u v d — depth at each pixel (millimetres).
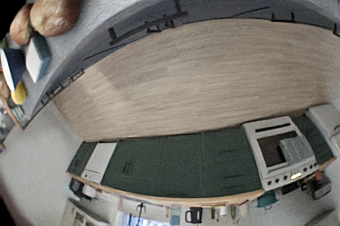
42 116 1111
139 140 1752
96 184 1152
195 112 1347
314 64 666
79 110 1454
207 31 761
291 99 1060
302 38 548
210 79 1061
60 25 58
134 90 1193
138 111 1394
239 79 1022
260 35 692
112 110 1410
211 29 744
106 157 1533
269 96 1094
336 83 642
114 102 1317
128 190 1070
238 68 948
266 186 727
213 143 1309
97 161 1506
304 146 737
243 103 1204
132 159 1405
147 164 1308
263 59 838
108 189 1081
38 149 939
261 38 709
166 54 925
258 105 1197
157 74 1062
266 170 829
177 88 1155
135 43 850
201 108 1302
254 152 1051
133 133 1699
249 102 1185
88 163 1511
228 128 1486
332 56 454
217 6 257
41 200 638
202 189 941
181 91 1176
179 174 1126
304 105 1072
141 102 1299
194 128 1526
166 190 1018
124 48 876
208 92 1159
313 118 951
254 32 689
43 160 998
